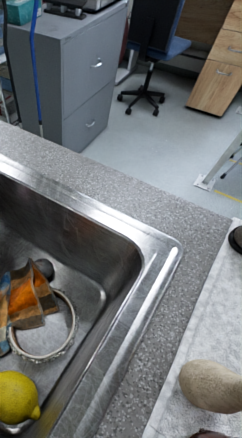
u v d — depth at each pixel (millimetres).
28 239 467
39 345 374
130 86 2263
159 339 215
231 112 2021
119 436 179
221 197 1520
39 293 386
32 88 1261
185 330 219
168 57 1570
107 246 310
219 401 148
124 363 201
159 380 198
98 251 335
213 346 208
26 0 1036
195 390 164
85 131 1636
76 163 339
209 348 207
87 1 1102
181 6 1329
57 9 1135
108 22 1196
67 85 1186
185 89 2226
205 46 2102
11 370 324
